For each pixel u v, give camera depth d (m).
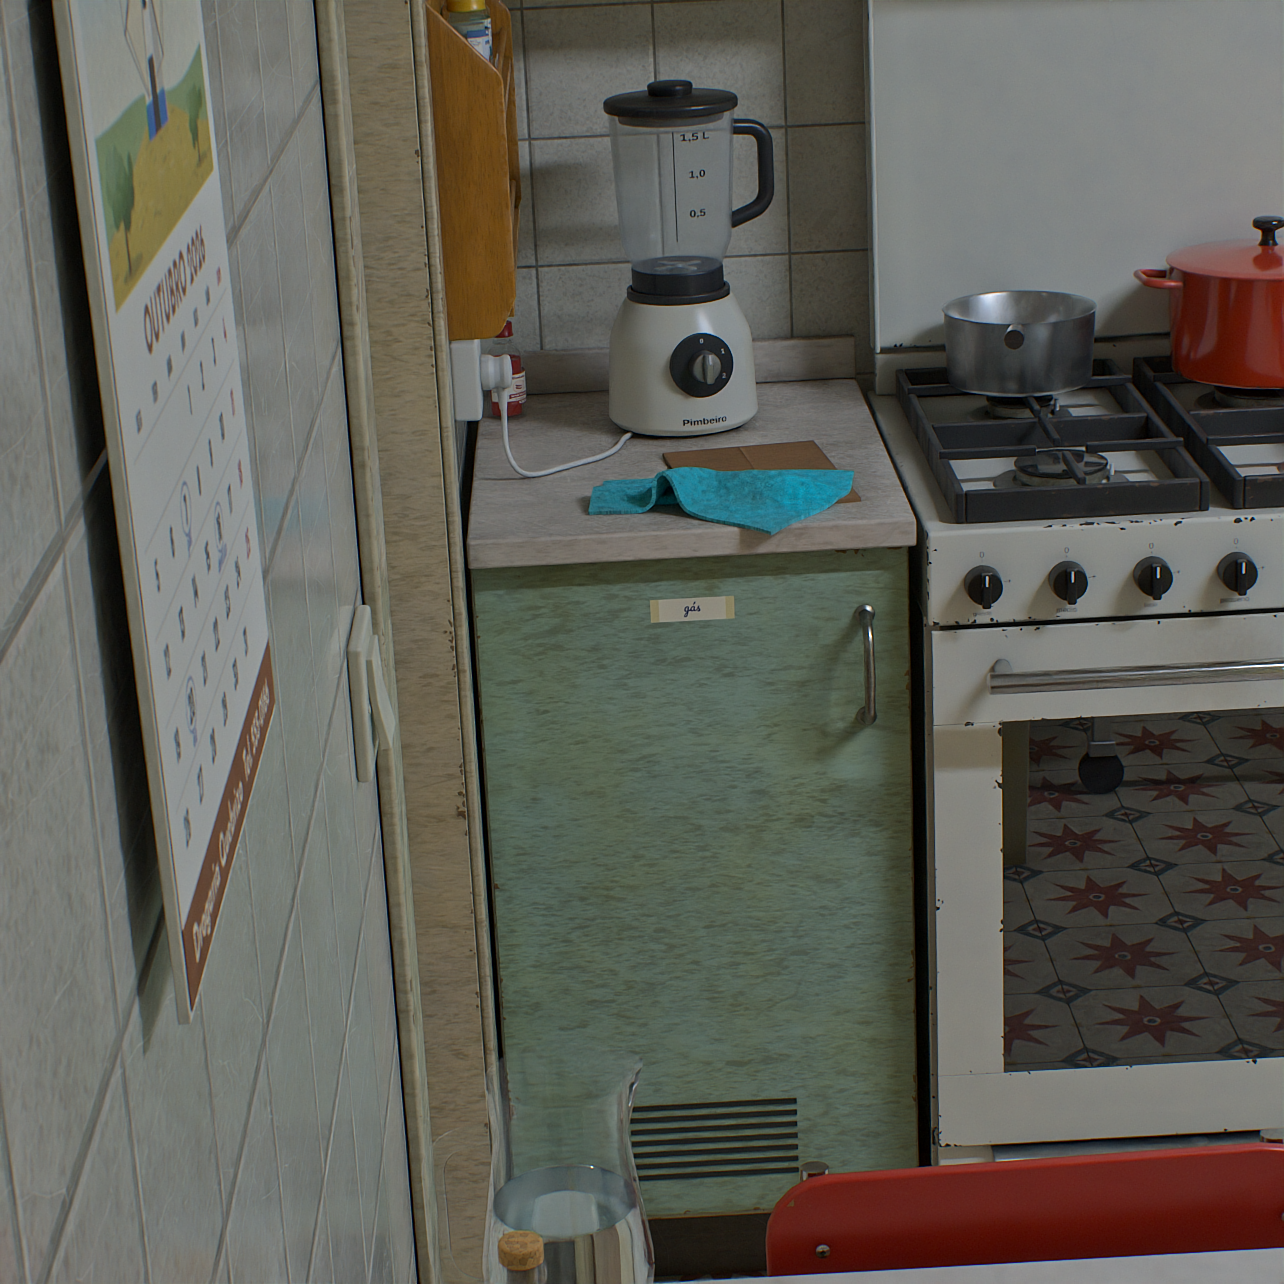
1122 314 3.348
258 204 1.291
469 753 2.817
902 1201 1.817
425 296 2.661
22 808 0.704
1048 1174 1.819
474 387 2.975
